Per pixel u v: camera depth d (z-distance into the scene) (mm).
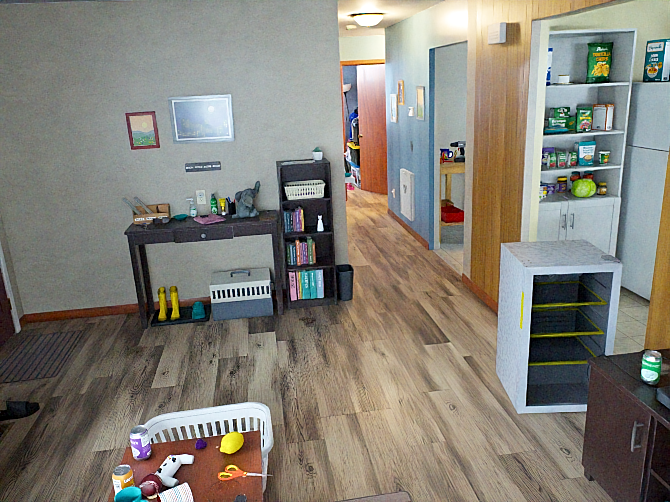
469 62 4448
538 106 3576
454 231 6687
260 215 4421
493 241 4276
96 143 4267
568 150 4624
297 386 3409
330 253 4658
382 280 5157
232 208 4481
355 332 4108
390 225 7113
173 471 1984
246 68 4272
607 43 4277
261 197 4571
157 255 4580
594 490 2443
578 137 4604
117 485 1832
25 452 2902
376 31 7476
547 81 4271
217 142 4396
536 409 2990
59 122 4187
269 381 3483
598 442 2365
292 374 3554
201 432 2997
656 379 2131
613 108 4277
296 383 3444
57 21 3996
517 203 3819
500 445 2772
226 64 4243
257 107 4365
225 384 3473
